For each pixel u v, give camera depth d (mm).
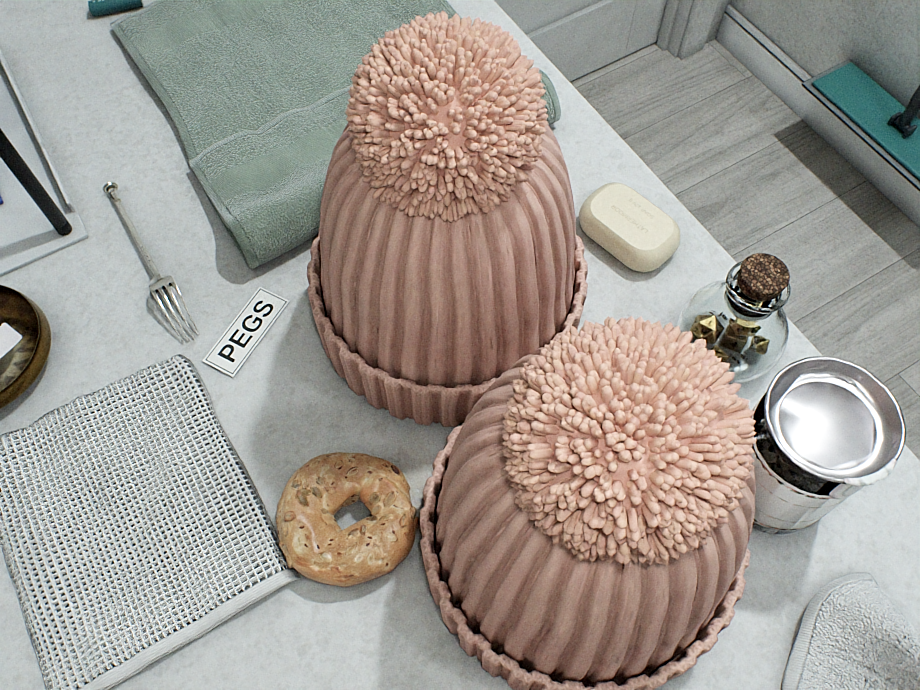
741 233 1749
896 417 459
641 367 305
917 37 1552
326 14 774
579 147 700
